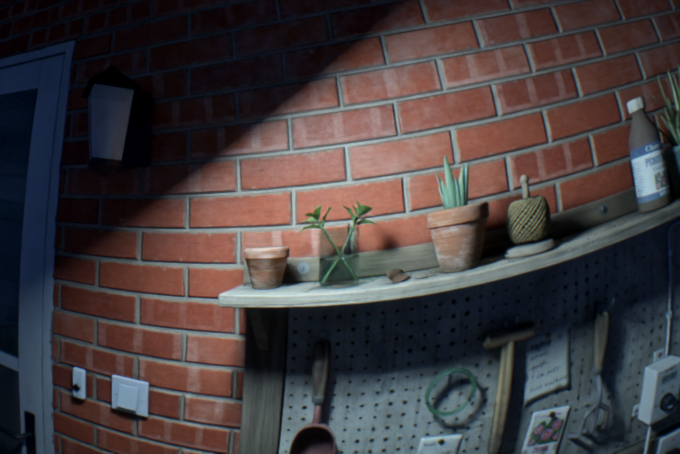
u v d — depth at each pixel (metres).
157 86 0.895
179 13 0.950
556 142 0.466
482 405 0.326
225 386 0.570
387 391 0.422
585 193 0.398
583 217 0.377
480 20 0.616
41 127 1.009
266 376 0.514
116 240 0.791
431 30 0.662
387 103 0.661
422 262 0.510
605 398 0.190
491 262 0.399
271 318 0.558
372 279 0.513
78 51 1.047
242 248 0.677
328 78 0.729
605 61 0.441
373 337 0.478
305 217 0.650
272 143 0.732
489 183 0.512
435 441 0.333
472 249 0.399
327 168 0.667
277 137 0.732
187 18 0.934
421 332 0.444
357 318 0.505
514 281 0.398
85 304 0.758
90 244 0.813
